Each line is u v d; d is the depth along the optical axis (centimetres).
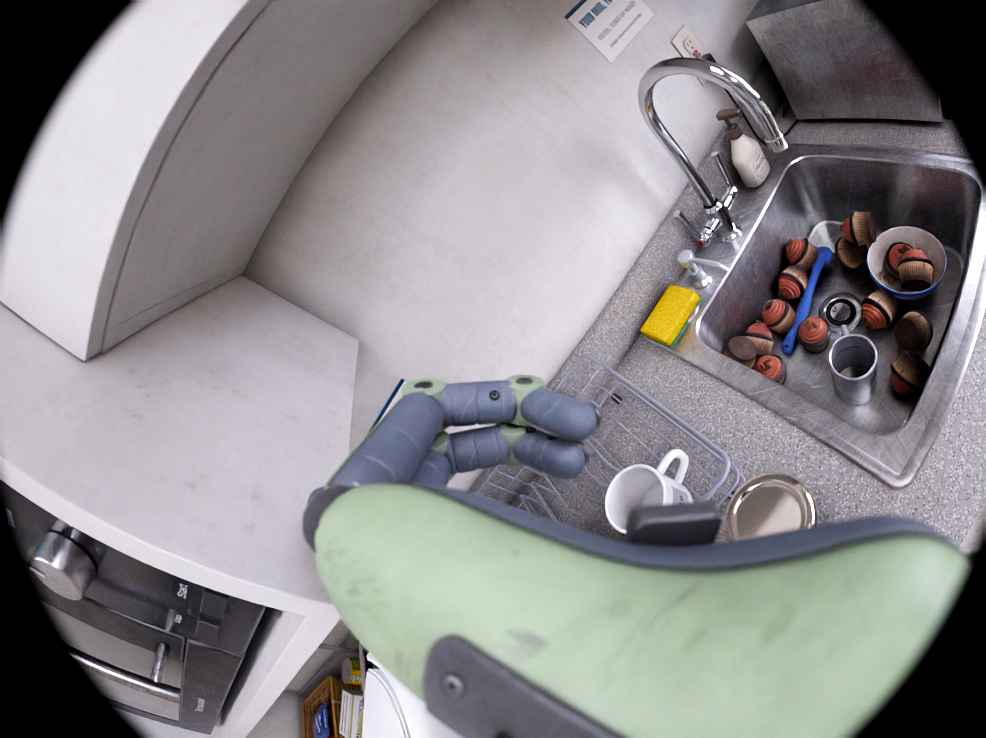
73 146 8.7
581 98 46.7
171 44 9.0
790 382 52.2
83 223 10.6
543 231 54.0
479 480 68.3
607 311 61.6
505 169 48.2
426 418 10.7
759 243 54.2
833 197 48.8
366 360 53.0
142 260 15.7
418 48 37.2
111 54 7.6
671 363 57.3
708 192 51.1
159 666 13.3
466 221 49.7
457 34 37.7
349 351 45.1
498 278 54.8
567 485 63.3
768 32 36.0
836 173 43.8
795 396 37.5
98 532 8.8
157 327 21.2
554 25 40.3
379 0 21.6
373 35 27.4
